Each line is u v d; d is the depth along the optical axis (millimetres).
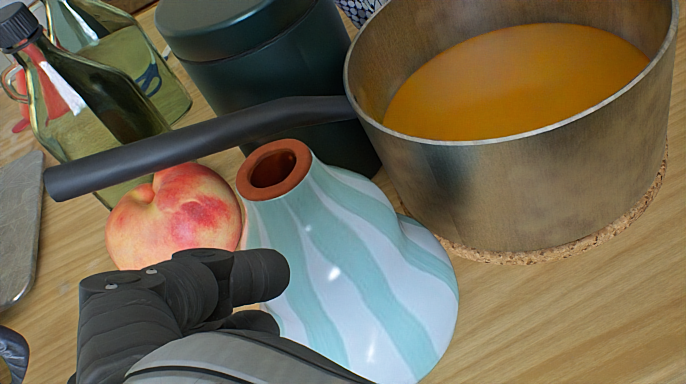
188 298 151
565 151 282
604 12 381
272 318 194
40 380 432
